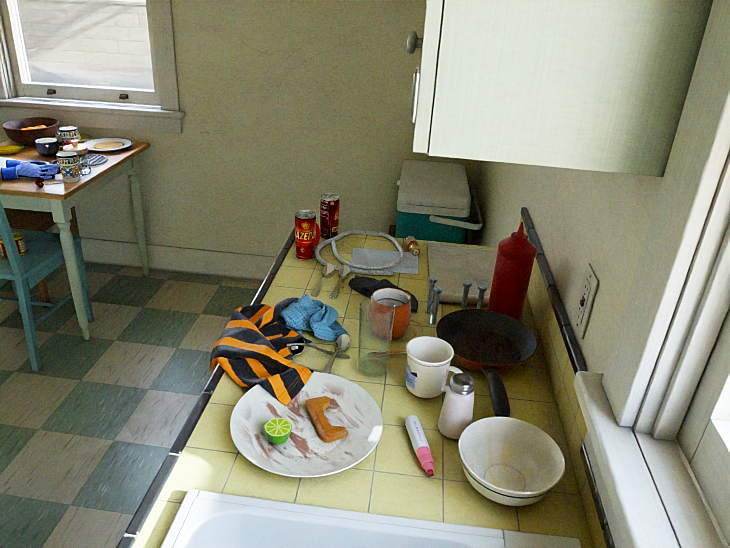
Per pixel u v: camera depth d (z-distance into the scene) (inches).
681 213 24.66
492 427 36.60
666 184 26.46
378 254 62.21
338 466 34.50
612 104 26.48
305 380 41.30
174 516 31.63
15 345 103.37
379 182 117.17
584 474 34.25
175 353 104.27
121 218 127.46
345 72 108.03
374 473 35.26
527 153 27.96
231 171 119.57
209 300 121.14
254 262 128.03
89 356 101.94
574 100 26.60
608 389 31.23
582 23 25.08
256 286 127.46
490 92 26.86
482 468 35.53
